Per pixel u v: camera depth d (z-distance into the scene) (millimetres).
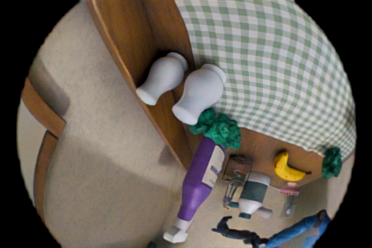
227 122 279
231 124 285
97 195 223
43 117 94
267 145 341
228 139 272
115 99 216
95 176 213
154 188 460
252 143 365
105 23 108
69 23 80
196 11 134
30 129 80
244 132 337
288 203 622
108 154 235
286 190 496
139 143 318
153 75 195
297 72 145
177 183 695
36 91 75
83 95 157
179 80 209
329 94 131
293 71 147
